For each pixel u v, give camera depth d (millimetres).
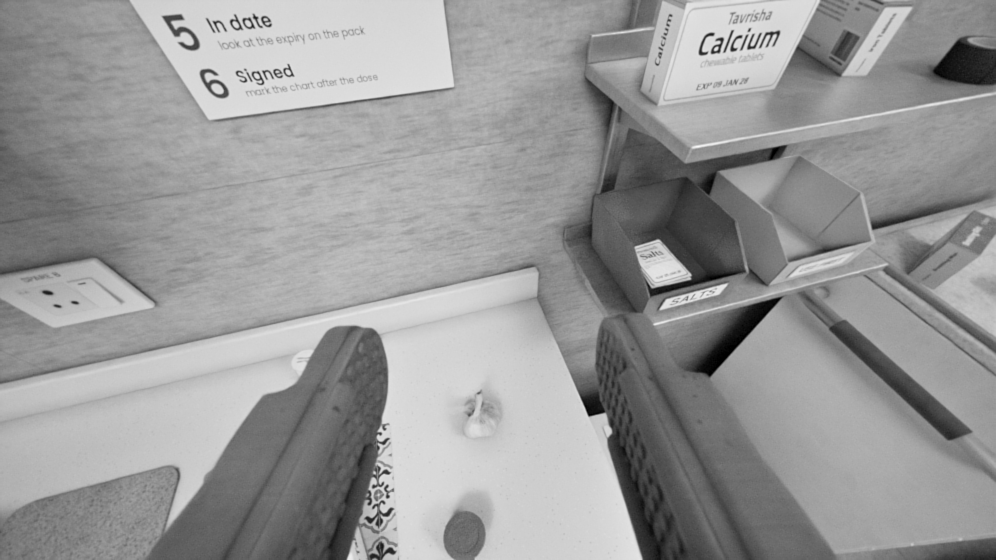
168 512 454
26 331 459
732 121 286
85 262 403
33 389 507
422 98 379
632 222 552
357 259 514
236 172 384
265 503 53
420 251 534
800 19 282
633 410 69
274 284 508
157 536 436
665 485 56
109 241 402
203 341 540
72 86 300
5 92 292
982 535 565
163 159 357
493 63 372
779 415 864
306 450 61
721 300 487
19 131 312
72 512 455
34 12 265
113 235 399
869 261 526
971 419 530
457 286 597
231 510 51
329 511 67
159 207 390
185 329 526
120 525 445
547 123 437
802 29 289
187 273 458
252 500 53
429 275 577
